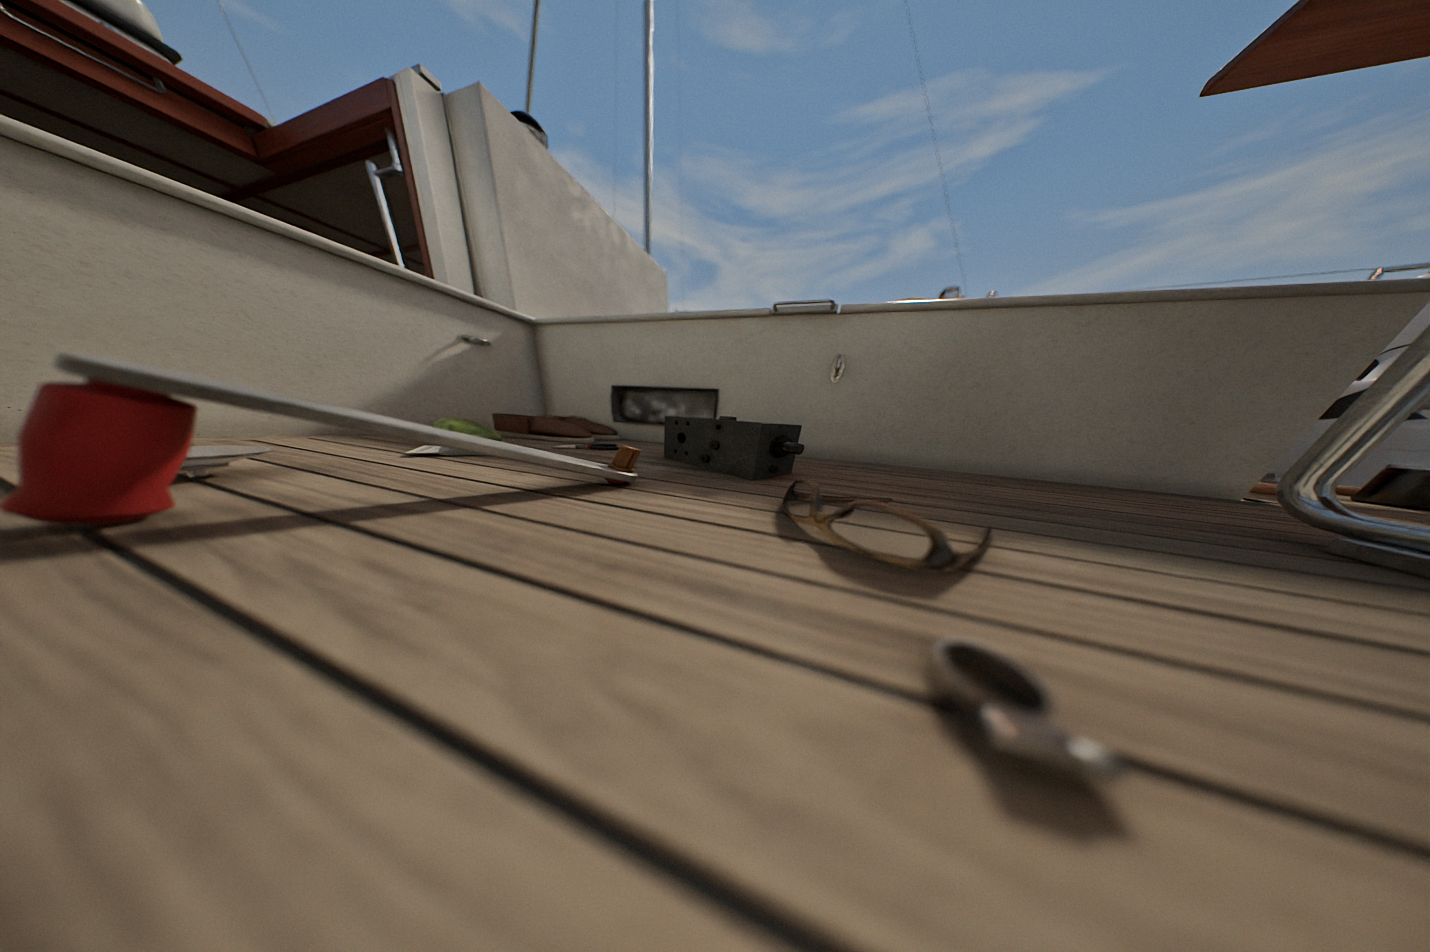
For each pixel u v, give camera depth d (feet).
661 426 2.600
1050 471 1.830
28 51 2.017
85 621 0.288
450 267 2.526
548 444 1.887
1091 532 0.806
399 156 2.494
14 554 0.386
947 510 0.934
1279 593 0.520
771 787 0.195
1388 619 0.458
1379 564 0.690
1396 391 0.744
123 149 2.886
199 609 0.314
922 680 0.286
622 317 2.318
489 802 0.178
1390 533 0.706
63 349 1.048
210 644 0.273
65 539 0.429
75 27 2.008
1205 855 0.177
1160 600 0.468
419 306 1.903
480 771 0.195
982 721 0.230
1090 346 1.580
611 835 0.169
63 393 0.402
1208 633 0.393
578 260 3.263
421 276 1.836
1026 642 0.350
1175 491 1.679
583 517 0.658
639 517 0.682
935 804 0.192
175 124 2.510
